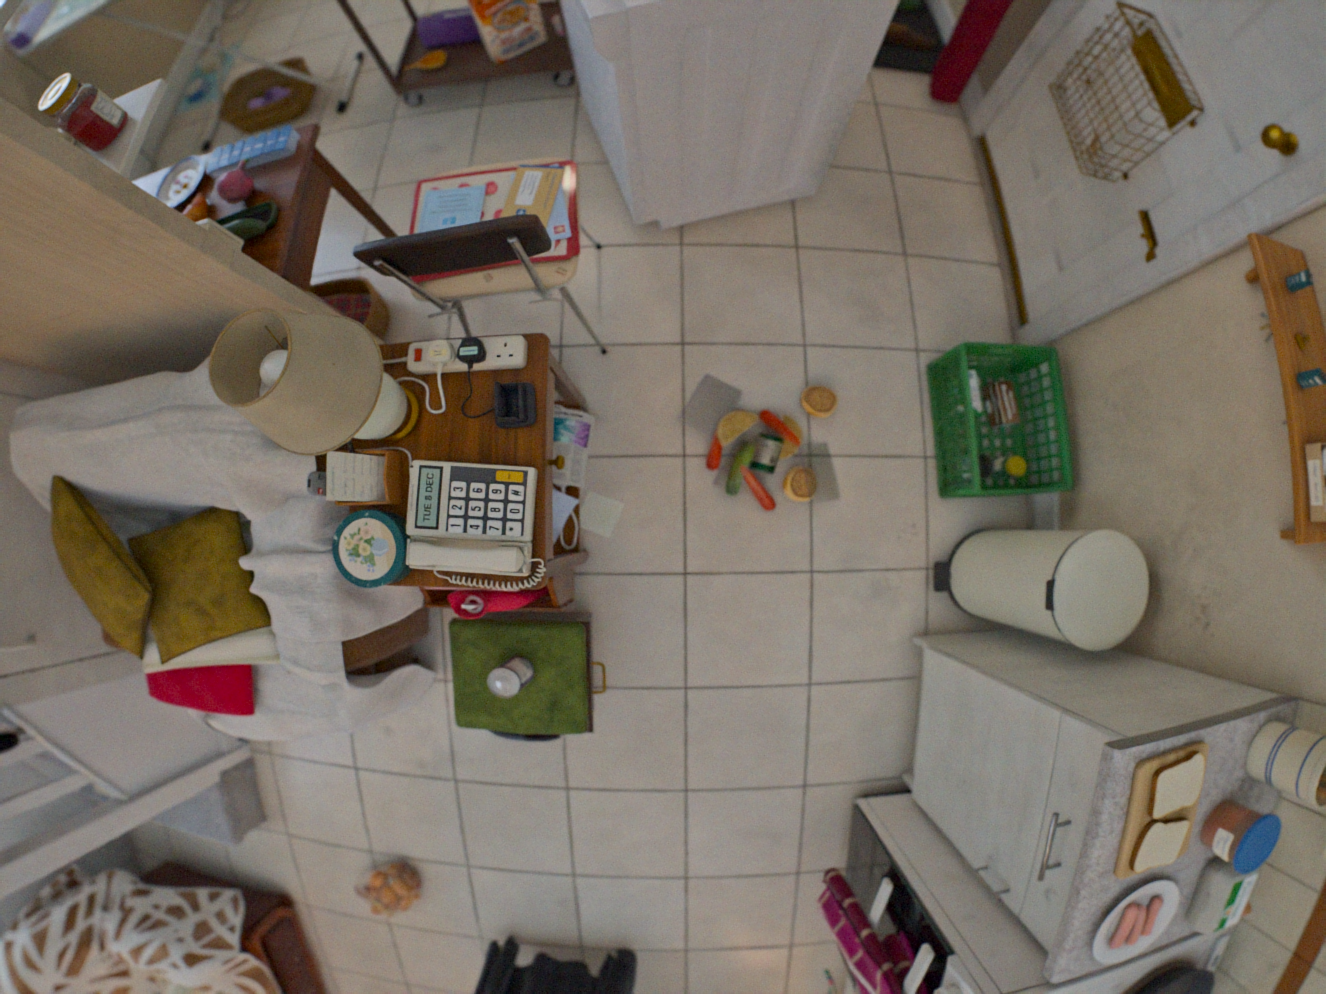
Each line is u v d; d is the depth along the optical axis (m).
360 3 1.649
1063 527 1.421
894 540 1.552
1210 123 0.686
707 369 1.572
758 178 1.423
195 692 0.988
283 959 1.299
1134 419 1.112
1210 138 0.701
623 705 1.537
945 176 1.598
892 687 1.536
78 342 0.745
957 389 1.485
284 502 0.892
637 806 1.524
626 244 1.589
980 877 0.905
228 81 1.639
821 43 0.901
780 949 1.500
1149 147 0.888
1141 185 0.953
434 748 1.532
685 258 1.586
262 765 1.528
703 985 1.494
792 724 1.533
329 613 0.951
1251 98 0.570
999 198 1.565
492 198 1.096
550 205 1.087
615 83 0.916
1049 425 1.457
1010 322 1.579
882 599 1.546
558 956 1.500
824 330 1.576
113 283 0.572
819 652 1.541
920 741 1.377
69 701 0.883
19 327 0.611
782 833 1.519
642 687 1.540
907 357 1.572
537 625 1.280
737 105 1.072
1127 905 0.590
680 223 1.580
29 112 0.945
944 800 1.192
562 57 1.491
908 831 1.231
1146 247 0.981
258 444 0.757
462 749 1.532
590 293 1.582
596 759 1.531
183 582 0.874
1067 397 1.378
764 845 1.517
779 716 1.534
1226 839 0.543
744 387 1.570
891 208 1.593
